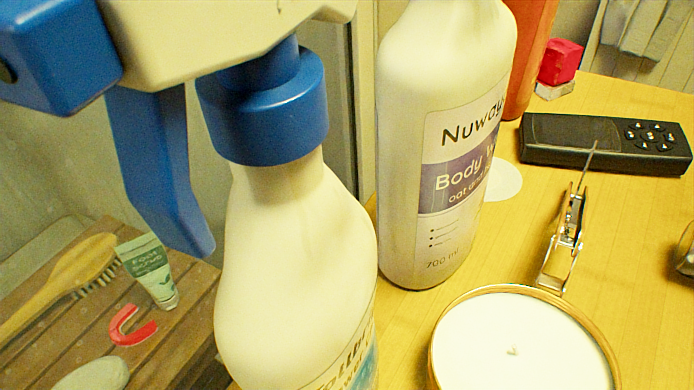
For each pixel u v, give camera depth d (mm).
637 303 326
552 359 278
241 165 138
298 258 153
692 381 289
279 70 120
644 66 1441
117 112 95
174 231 110
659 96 482
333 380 195
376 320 329
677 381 289
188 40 86
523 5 383
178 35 84
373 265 196
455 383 271
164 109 92
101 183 1123
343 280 174
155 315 692
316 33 529
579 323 292
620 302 328
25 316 667
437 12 223
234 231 155
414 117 238
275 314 158
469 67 225
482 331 292
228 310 163
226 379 973
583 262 352
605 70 1504
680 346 304
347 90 521
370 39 491
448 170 263
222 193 865
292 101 120
